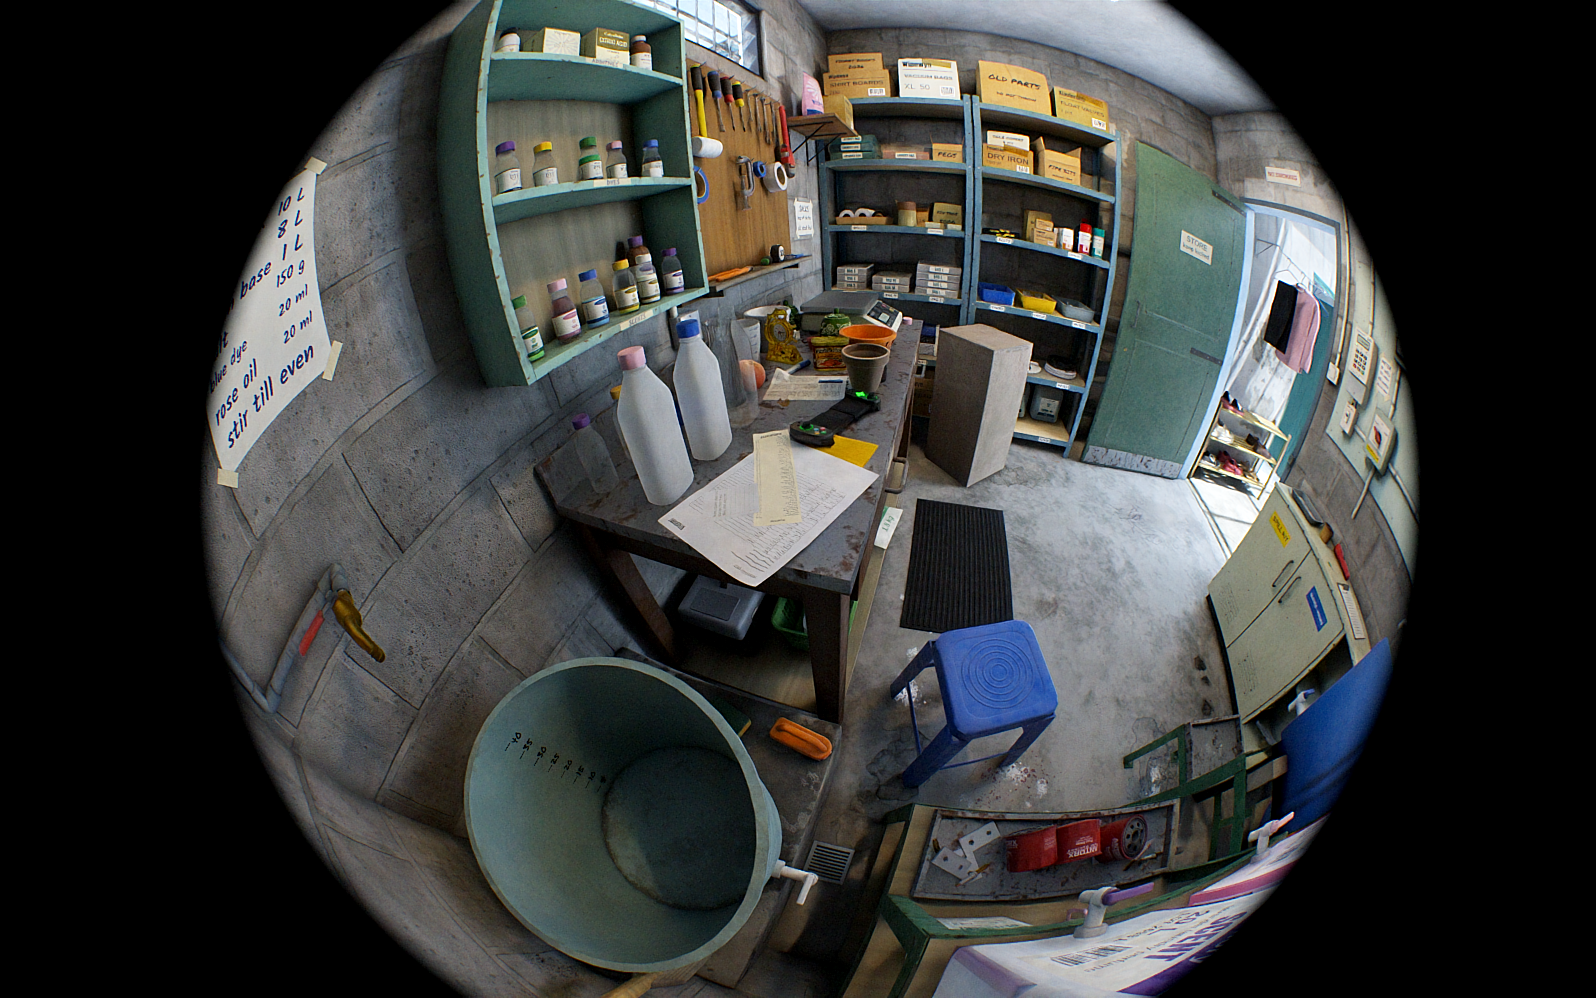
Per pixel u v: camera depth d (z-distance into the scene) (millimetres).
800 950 488
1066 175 1113
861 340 999
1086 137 973
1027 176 1187
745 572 498
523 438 548
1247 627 761
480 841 208
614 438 757
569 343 497
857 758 980
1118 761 775
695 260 709
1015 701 675
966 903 360
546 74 203
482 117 156
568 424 646
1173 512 1627
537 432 577
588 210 517
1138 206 991
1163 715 833
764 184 1070
